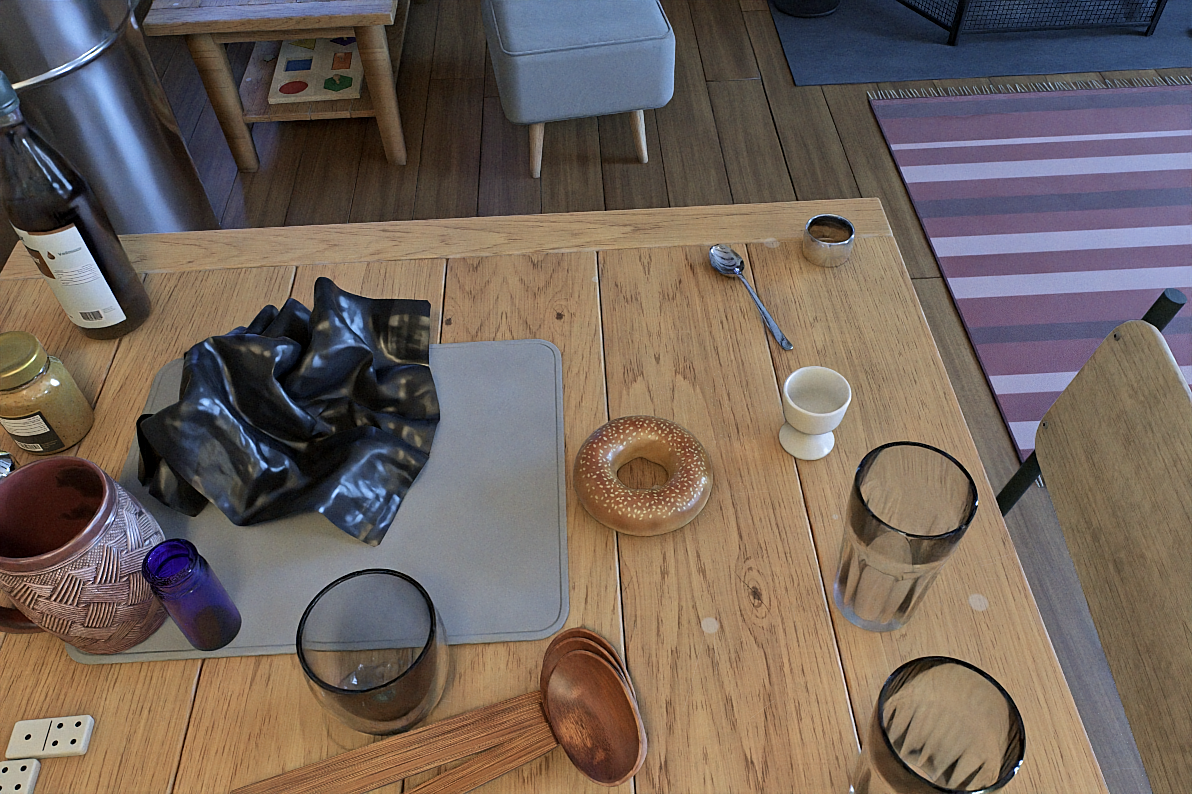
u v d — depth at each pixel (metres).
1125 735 1.353
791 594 0.662
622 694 0.563
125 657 0.641
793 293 0.859
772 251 0.897
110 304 0.814
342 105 2.209
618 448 0.712
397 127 2.207
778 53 2.576
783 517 0.703
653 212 0.939
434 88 2.507
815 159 2.260
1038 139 2.281
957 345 1.856
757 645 0.638
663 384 0.792
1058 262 1.995
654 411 0.773
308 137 2.374
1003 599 0.655
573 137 2.345
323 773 0.552
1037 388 1.771
